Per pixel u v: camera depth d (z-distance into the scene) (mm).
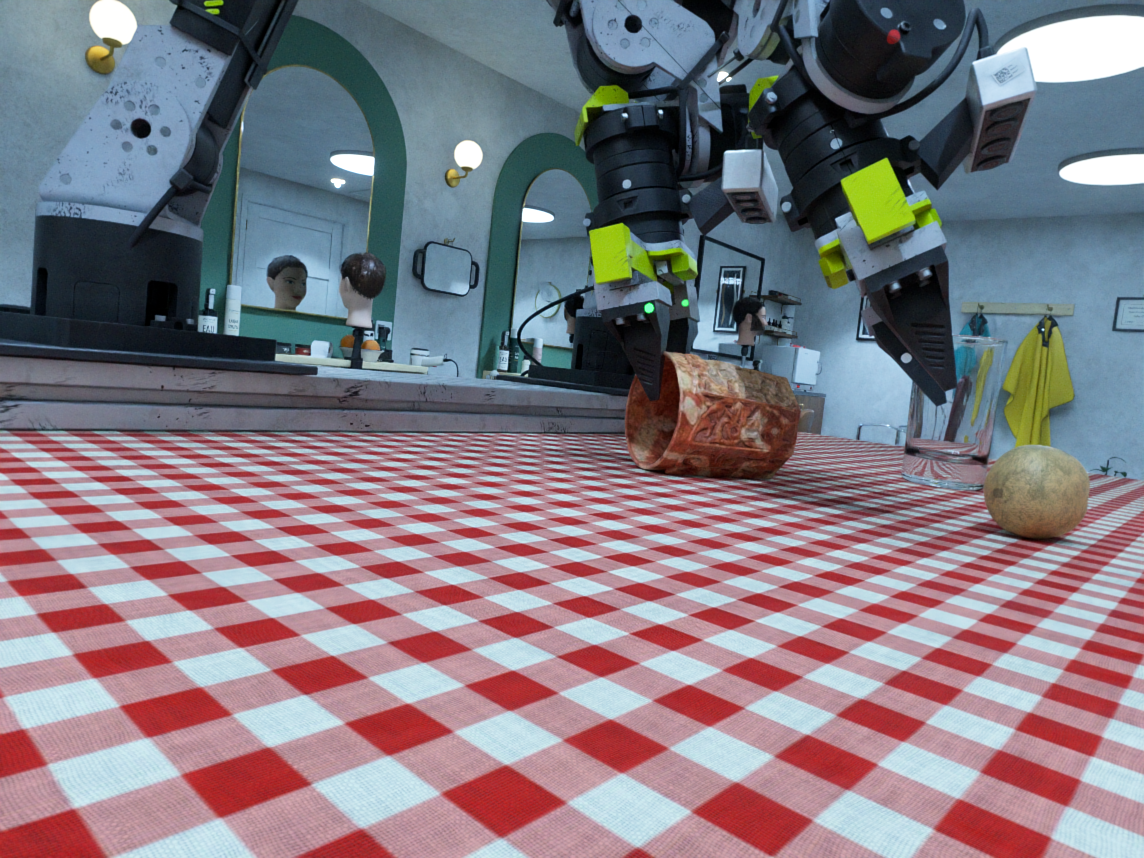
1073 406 5293
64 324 403
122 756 110
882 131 417
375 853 95
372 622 174
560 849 99
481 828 102
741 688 158
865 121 410
